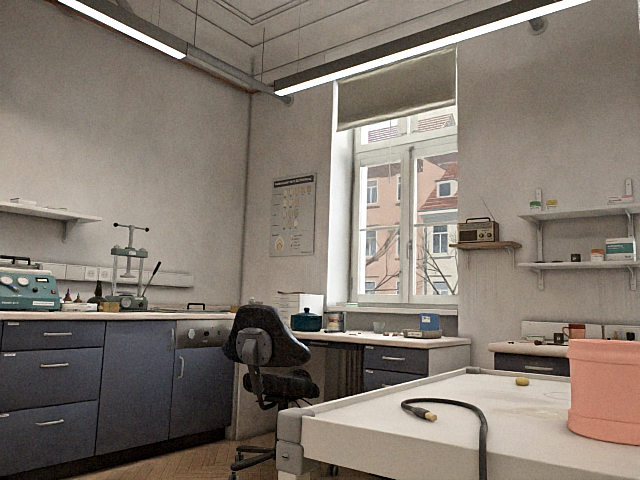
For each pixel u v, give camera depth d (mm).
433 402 649
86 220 3374
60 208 3212
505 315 3168
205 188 4390
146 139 3950
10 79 3192
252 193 4718
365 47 4033
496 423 542
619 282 2811
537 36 3259
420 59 3816
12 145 3180
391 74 3961
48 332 2671
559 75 3145
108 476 2805
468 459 409
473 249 3323
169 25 4153
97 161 3621
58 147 3407
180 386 3305
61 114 3435
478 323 3267
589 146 2990
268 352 2665
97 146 3627
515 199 3218
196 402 3399
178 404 3285
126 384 3005
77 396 2773
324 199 4178
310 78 3323
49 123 3368
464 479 409
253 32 4437
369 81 4085
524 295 3113
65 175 3434
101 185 3635
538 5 2453
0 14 3167
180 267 4138
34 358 2609
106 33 3730
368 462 459
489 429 513
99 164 3631
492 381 865
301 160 4389
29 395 2581
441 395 708
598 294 2867
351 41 4207
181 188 4188
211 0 3964
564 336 2843
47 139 3352
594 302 2874
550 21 3219
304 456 499
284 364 2689
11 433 2506
